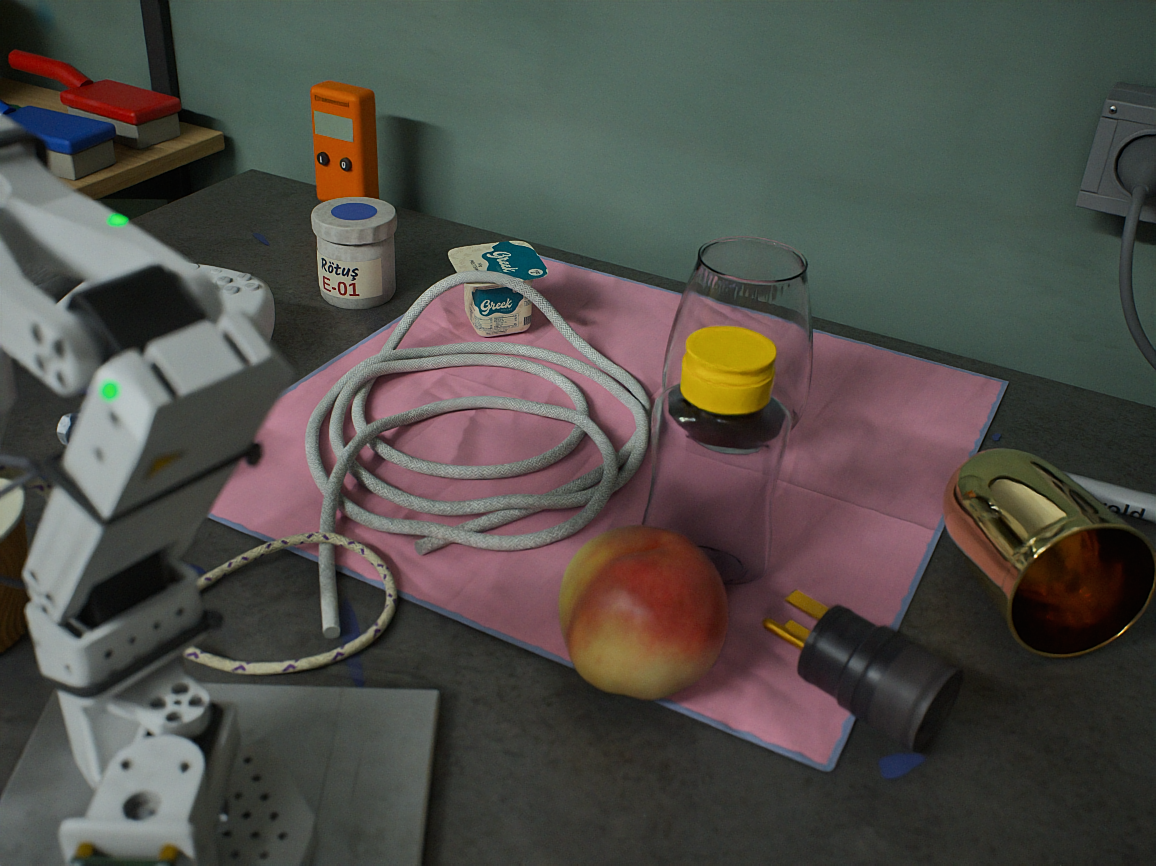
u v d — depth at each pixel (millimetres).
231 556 643
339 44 1067
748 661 590
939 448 767
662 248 1004
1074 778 538
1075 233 838
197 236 997
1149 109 732
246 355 338
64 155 1026
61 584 389
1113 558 617
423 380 808
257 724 528
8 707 543
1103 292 847
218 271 821
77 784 494
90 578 387
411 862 470
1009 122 825
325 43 1073
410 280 944
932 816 516
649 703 565
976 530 614
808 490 719
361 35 1051
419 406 780
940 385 837
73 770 501
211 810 423
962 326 909
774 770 534
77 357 322
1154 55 764
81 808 484
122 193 1172
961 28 812
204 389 324
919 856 497
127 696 436
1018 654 607
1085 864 498
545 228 1051
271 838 459
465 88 1024
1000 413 812
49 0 1214
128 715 437
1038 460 631
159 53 1158
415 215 1057
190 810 396
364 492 695
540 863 486
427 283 941
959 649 608
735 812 513
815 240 935
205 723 435
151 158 1092
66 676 419
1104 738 560
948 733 558
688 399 585
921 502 714
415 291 928
